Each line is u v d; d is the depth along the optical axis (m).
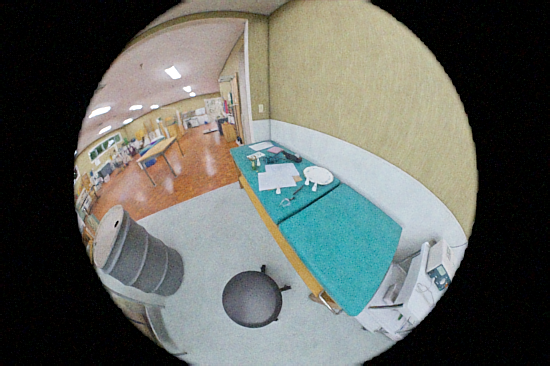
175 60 1.217
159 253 0.570
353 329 0.311
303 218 0.592
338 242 0.465
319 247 0.456
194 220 1.295
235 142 3.764
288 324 0.484
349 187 0.788
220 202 1.579
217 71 3.135
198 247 1.012
